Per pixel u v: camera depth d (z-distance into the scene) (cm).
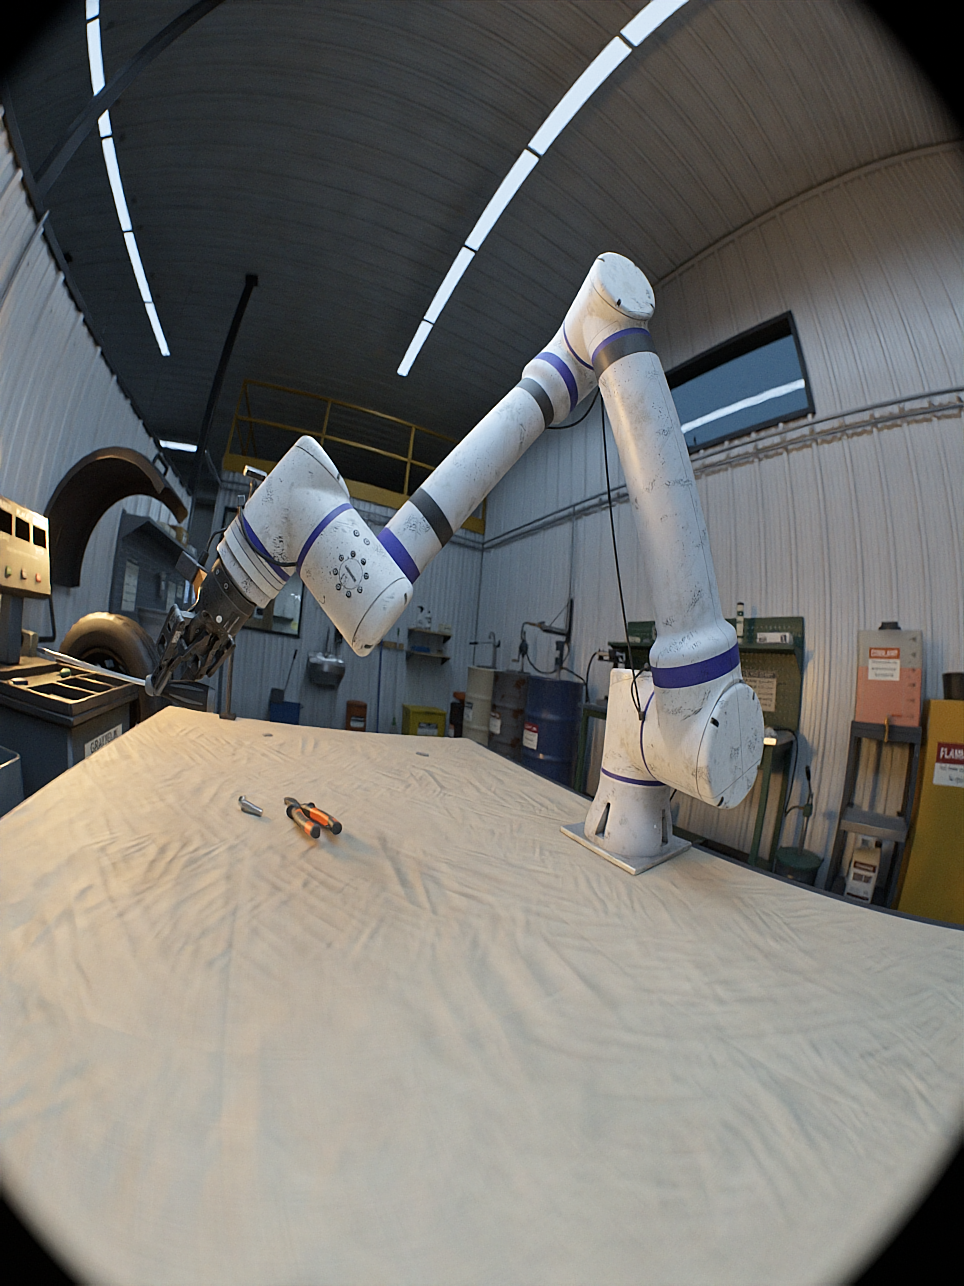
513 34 113.8
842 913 31.9
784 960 28.8
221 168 190.4
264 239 287.6
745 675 221.4
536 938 41.8
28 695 50.7
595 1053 24.2
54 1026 8.6
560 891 53.3
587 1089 20.5
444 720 543.0
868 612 139.2
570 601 416.1
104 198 144.9
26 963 10.4
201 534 870.0
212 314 380.4
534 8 91.5
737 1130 12.2
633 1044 24.4
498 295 379.4
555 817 85.2
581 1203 11.2
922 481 95.2
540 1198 12.0
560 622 433.5
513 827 77.6
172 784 58.7
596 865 62.0
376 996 29.7
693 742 48.1
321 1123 15.7
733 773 45.9
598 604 379.3
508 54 130.1
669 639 52.4
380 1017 27.2
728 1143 11.6
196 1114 11.7
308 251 317.6
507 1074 22.6
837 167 81.2
